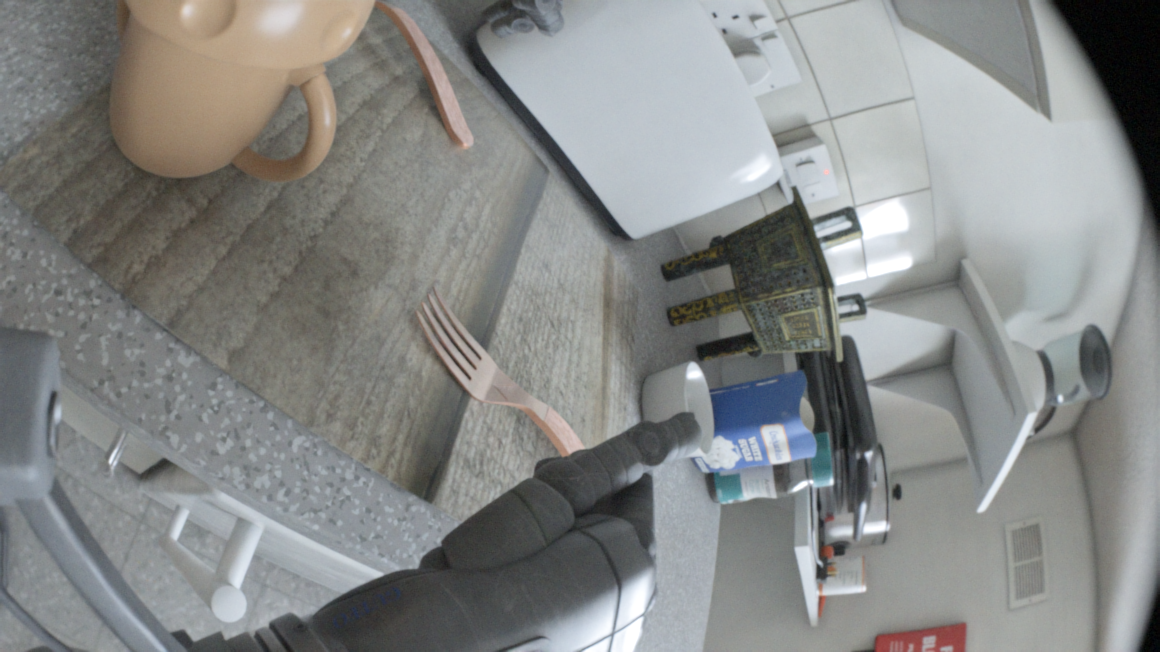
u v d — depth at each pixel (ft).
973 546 1.976
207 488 0.657
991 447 1.232
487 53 0.940
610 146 1.070
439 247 0.765
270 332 0.522
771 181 1.009
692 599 1.440
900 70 0.806
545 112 1.035
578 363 1.034
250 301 0.506
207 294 0.465
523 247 0.956
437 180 0.791
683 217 1.226
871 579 2.688
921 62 0.710
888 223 1.417
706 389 1.359
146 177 0.405
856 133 1.172
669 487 1.366
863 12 0.707
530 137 1.118
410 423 0.661
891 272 1.629
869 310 1.874
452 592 0.357
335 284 0.602
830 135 1.255
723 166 1.000
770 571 3.499
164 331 0.429
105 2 0.309
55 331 0.328
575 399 0.997
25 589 1.709
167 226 0.428
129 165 0.386
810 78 1.093
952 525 2.246
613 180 1.163
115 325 0.385
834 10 0.781
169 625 2.463
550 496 0.431
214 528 1.911
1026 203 0.743
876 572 2.682
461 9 1.029
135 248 0.397
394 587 0.365
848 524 2.441
